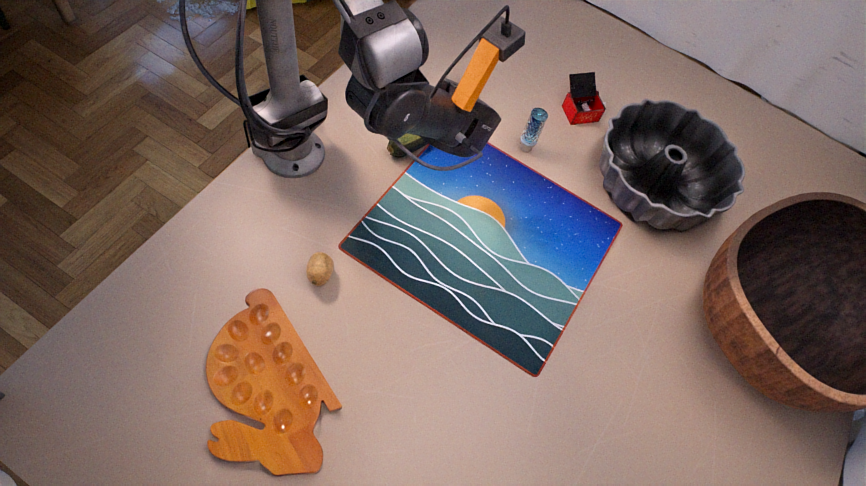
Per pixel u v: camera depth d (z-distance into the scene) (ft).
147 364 2.558
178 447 2.416
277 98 2.742
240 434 2.437
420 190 3.229
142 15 6.764
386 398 2.654
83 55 6.345
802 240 3.175
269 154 3.113
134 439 2.403
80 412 2.418
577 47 4.029
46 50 6.301
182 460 2.394
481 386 2.751
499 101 3.659
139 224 5.475
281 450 2.433
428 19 3.929
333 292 2.864
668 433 2.780
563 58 3.950
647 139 3.628
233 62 6.624
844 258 3.119
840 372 2.911
